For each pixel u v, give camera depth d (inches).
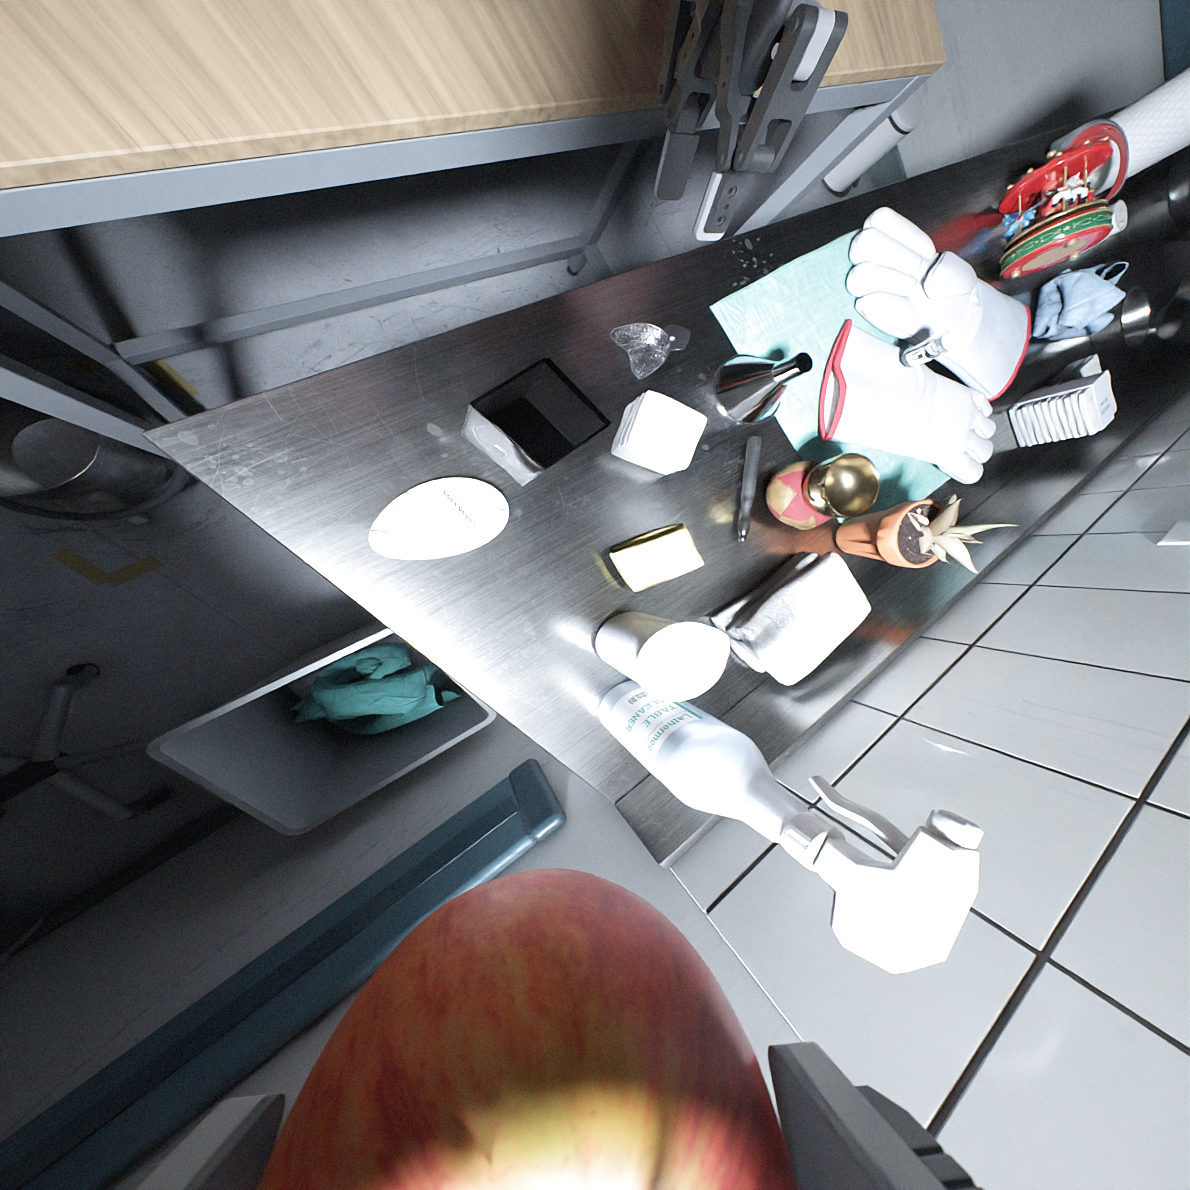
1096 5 44.93
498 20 12.61
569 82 13.68
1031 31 48.50
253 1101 2.01
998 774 12.64
